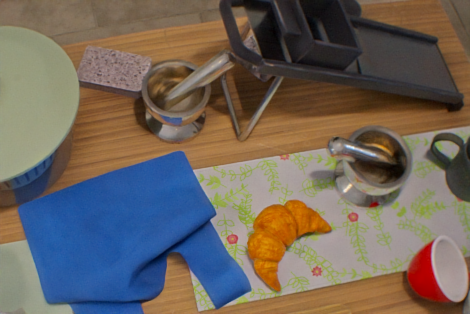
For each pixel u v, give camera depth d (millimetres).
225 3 760
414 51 909
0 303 860
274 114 948
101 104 968
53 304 857
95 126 954
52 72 809
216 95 964
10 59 816
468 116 935
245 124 944
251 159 923
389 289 845
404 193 889
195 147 934
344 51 759
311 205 890
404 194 889
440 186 891
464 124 930
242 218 888
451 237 862
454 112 939
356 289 847
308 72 774
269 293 848
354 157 788
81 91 978
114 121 956
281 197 896
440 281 830
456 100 903
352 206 883
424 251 787
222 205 896
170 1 2164
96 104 968
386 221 876
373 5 1019
